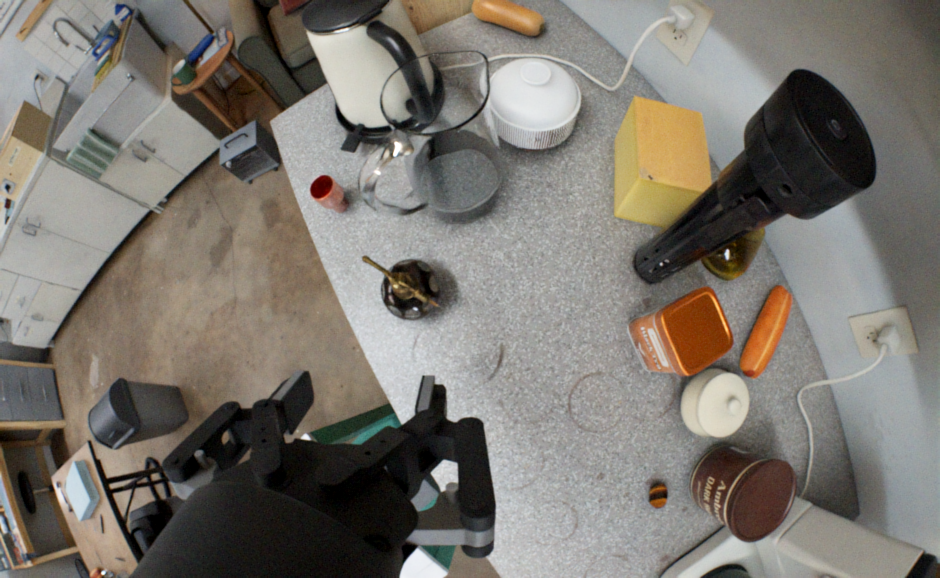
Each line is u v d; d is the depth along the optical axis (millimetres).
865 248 269
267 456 113
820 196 137
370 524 98
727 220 225
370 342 479
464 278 483
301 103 568
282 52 1237
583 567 396
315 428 1358
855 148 118
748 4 255
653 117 387
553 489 423
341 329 1423
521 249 484
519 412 446
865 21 134
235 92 1759
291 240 1517
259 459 110
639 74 523
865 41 148
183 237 1597
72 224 1160
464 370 462
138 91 991
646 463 417
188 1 1050
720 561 338
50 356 1612
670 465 413
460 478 120
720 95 396
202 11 1238
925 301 189
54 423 1370
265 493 76
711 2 301
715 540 361
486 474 122
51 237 1078
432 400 181
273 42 1273
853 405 351
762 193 185
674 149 377
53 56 712
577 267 473
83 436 1454
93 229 1310
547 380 451
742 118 382
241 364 1435
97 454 1420
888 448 271
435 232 498
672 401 429
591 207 486
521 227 489
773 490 281
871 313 283
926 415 194
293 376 191
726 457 360
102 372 1516
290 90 1390
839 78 205
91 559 584
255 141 1372
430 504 1131
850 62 180
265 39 1105
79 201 1111
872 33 134
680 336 335
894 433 259
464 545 108
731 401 338
